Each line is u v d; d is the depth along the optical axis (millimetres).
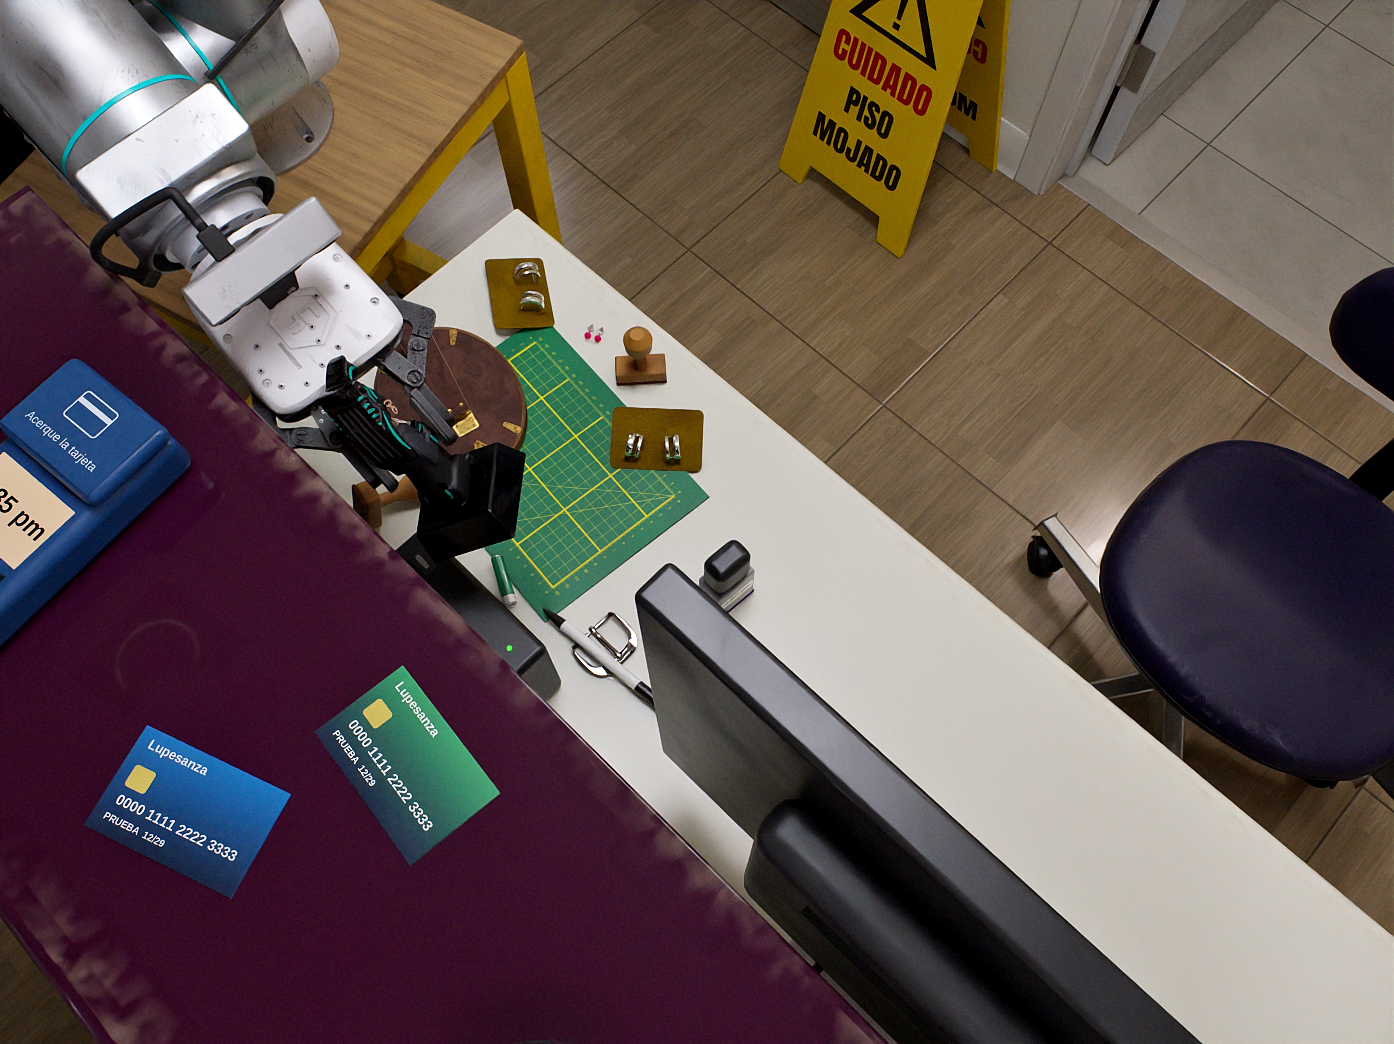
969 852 441
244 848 550
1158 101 2004
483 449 772
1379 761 1175
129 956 532
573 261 1068
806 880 498
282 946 533
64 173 681
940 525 1785
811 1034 517
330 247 701
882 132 1840
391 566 607
